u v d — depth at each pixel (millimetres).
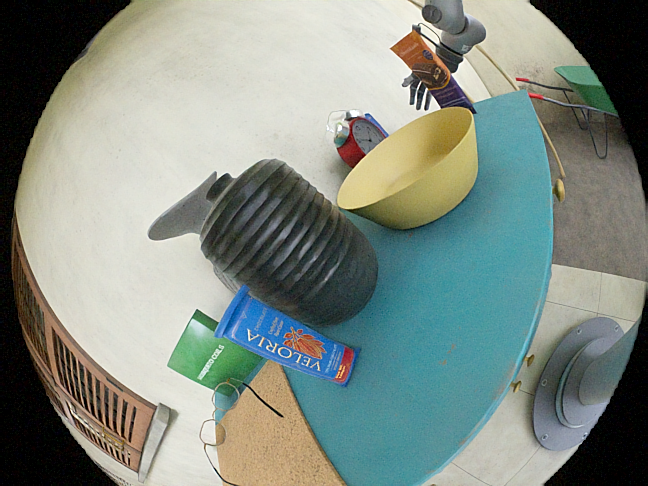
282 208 128
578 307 315
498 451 238
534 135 119
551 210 86
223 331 100
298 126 422
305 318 163
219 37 271
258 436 149
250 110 368
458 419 67
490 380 70
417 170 273
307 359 125
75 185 169
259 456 123
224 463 132
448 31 141
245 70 338
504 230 120
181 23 177
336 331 201
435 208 161
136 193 280
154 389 303
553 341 366
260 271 133
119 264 272
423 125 233
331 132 340
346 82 459
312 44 393
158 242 319
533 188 107
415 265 179
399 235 226
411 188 140
